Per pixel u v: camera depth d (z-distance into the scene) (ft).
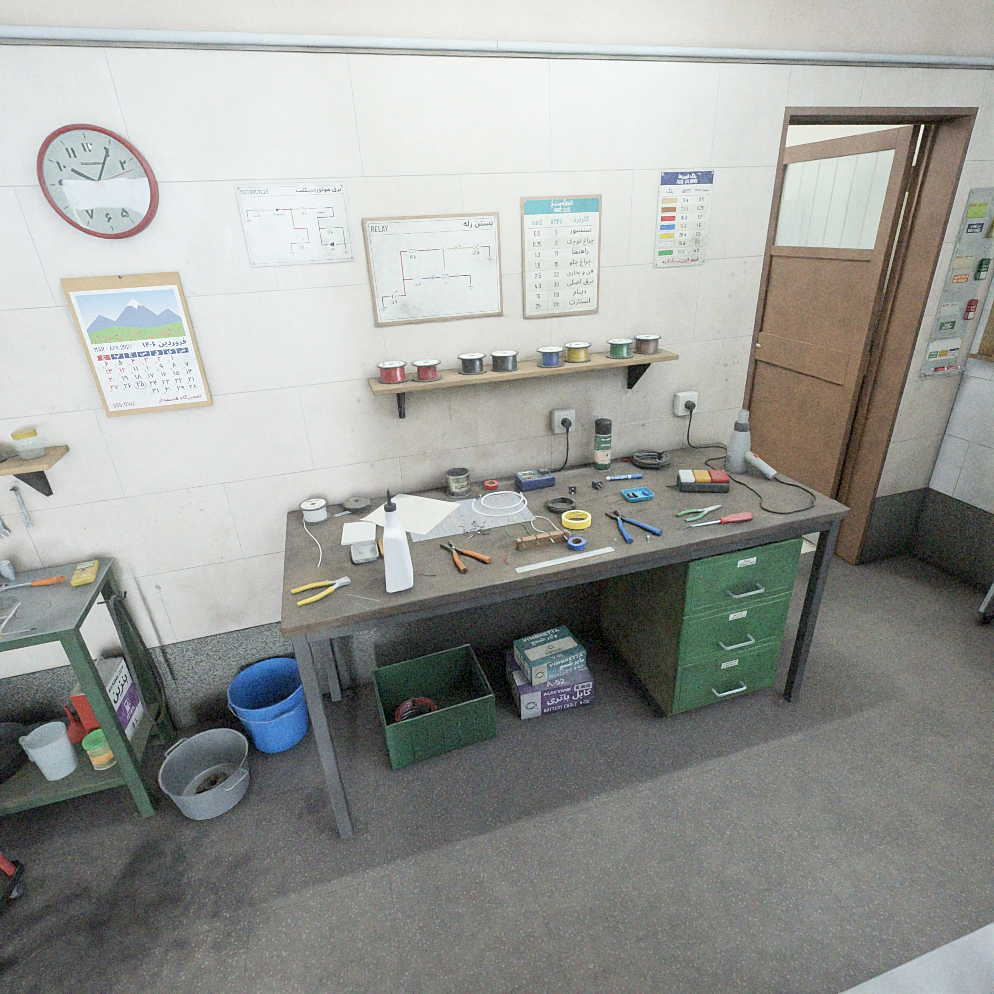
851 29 6.547
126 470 6.144
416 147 5.728
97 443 5.958
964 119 7.482
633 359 6.779
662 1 5.878
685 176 6.617
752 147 6.721
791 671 7.374
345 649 7.842
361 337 6.300
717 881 5.571
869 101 6.914
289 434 6.492
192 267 5.583
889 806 6.186
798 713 7.371
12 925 5.485
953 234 8.054
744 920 5.256
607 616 8.464
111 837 6.247
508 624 8.504
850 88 6.780
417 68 5.469
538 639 7.775
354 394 6.525
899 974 2.485
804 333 10.452
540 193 6.242
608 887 5.564
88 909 5.586
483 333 6.676
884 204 8.529
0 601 5.723
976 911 5.241
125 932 5.387
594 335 7.089
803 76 6.563
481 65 5.610
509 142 5.953
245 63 5.086
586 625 8.971
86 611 5.698
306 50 5.158
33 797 5.976
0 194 4.961
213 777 6.732
